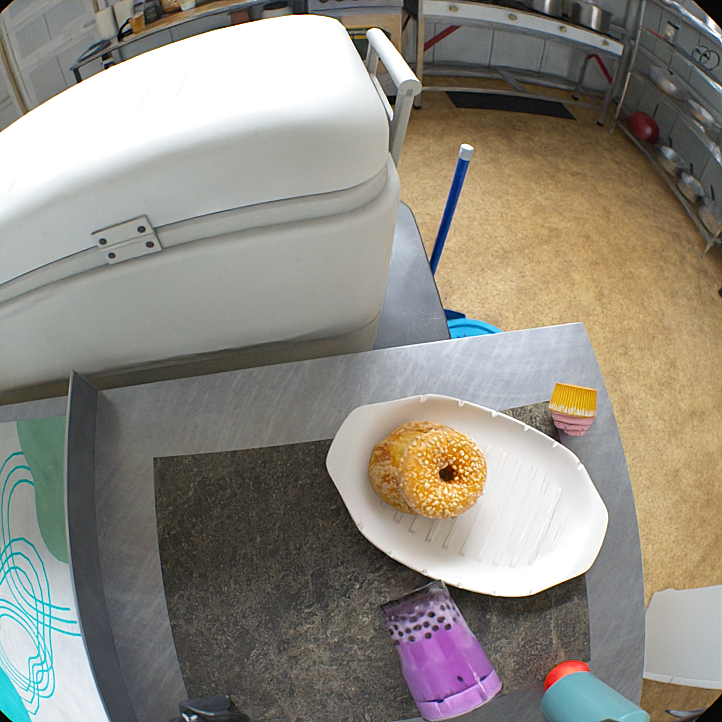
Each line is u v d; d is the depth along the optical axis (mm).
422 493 381
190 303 443
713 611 622
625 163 2089
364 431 457
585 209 1858
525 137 2131
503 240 1752
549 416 482
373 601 401
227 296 444
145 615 388
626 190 1956
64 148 316
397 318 777
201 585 408
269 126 297
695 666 517
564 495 430
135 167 294
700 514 1160
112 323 445
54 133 344
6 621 342
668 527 1166
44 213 293
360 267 442
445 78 2473
